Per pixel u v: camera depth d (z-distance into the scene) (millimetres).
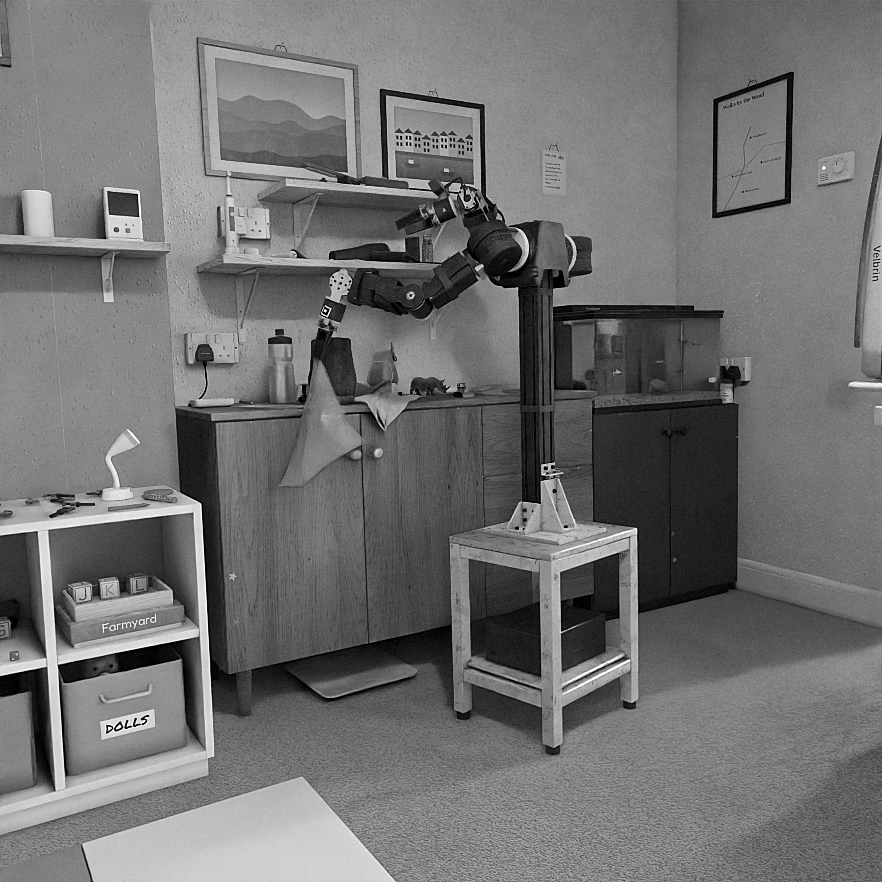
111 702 1770
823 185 2815
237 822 1689
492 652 2116
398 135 2708
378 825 1671
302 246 2577
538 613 2179
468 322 2905
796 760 1892
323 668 2454
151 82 2041
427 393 2587
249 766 1928
